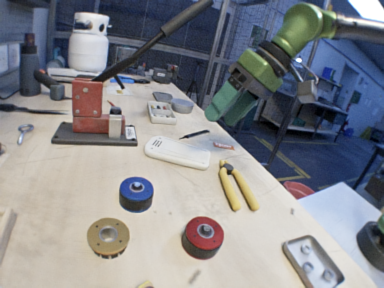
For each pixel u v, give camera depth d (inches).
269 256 8.77
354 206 22.03
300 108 169.81
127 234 7.51
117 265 6.88
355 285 7.18
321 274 7.85
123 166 13.01
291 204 13.16
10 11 17.39
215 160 16.70
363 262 13.27
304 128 152.37
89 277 6.05
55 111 17.04
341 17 8.26
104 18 30.63
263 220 11.17
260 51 10.76
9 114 15.14
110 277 6.33
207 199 11.98
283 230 10.63
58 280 5.49
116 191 10.73
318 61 152.87
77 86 12.77
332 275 7.52
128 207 9.48
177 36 106.22
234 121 14.44
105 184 10.99
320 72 160.32
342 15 8.23
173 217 10.05
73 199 9.27
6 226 5.92
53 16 33.14
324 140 172.29
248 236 9.83
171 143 16.53
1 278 4.50
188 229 8.29
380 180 62.87
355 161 139.25
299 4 8.91
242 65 10.86
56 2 31.89
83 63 31.77
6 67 17.71
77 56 30.95
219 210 11.29
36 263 5.69
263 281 7.43
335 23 8.45
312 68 154.41
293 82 66.34
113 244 6.90
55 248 6.59
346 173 110.58
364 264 13.04
